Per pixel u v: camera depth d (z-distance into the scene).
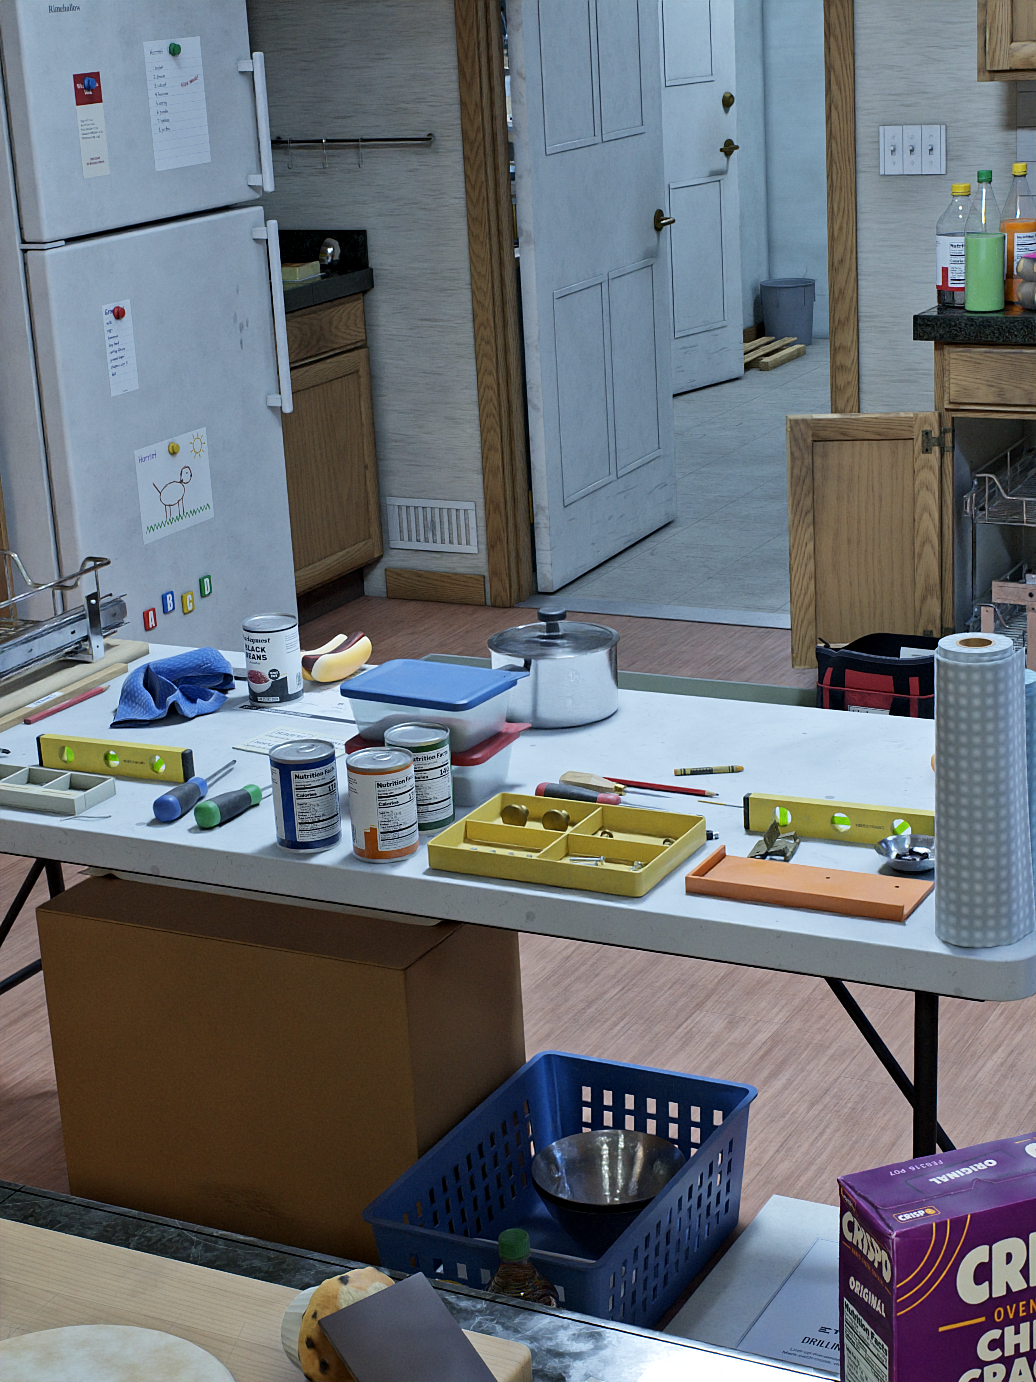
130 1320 1.433
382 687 2.854
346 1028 3.174
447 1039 3.222
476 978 3.280
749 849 2.654
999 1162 1.167
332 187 6.438
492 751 2.825
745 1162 3.507
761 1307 3.104
